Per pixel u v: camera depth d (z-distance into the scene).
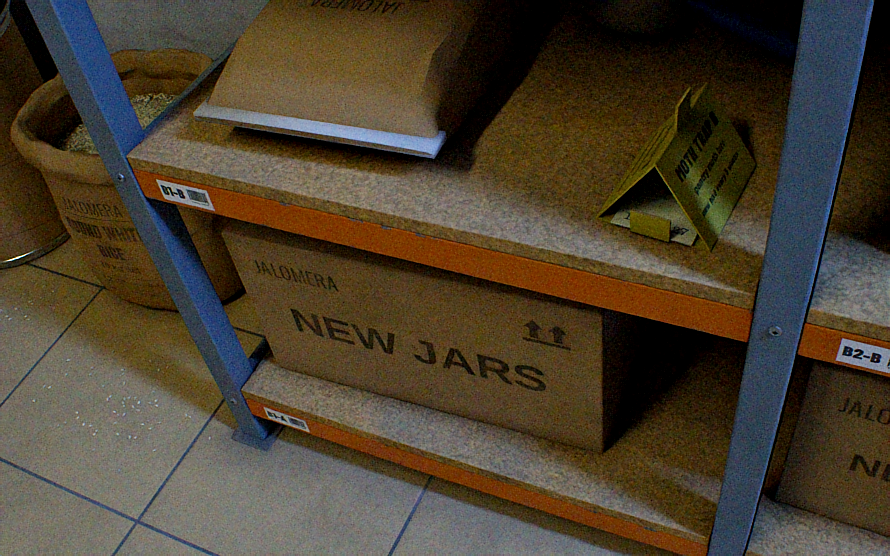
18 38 1.402
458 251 0.754
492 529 1.094
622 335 0.965
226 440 1.230
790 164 0.553
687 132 0.683
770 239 0.603
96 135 0.851
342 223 0.792
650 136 0.776
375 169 0.797
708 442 1.003
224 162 0.831
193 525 1.143
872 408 0.773
